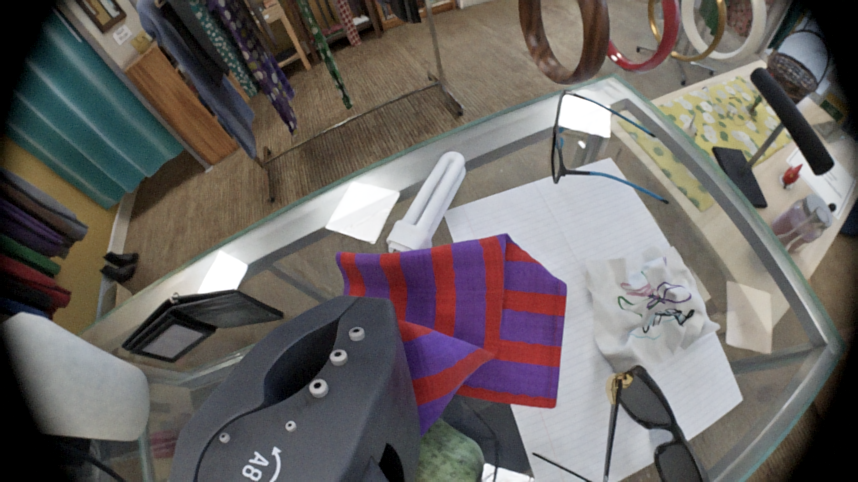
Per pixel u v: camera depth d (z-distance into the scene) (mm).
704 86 630
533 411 213
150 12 713
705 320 196
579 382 216
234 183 1876
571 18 2245
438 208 291
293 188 1719
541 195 308
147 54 1200
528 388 222
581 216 288
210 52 1043
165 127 1600
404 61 2198
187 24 863
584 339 232
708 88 622
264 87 1195
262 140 2048
